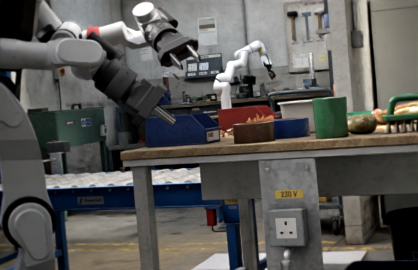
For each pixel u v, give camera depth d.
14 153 2.076
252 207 2.792
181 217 6.204
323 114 1.831
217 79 7.413
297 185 1.844
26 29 2.053
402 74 5.038
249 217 2.707
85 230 5.949
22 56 1.816
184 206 2.912
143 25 2.331
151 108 1.880
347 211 4.546
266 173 1.870
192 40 2.238
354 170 2.128
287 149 1.838
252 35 8.251
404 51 5.023
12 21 2.023
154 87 1.898
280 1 8.110
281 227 1.819
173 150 1.949
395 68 5.052
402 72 5.037
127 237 5.468
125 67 1.881
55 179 3.560
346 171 2.137
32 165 2.099
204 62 8.472
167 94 8.000
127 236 5.510
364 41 4.937
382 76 5.087
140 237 2.020
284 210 1.816
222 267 4.196
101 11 8.384
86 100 7.987
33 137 2.073
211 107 7.745
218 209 2.855
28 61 1.825
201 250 4.766
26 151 2.083
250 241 2.711
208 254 4.624
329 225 5.267
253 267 2.715
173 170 3.409
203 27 8.447
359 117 1.895
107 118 8.361
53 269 2.098
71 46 1.828
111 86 1.860
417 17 4.977
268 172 1.867
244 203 2.709
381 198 5.146
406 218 2.786
